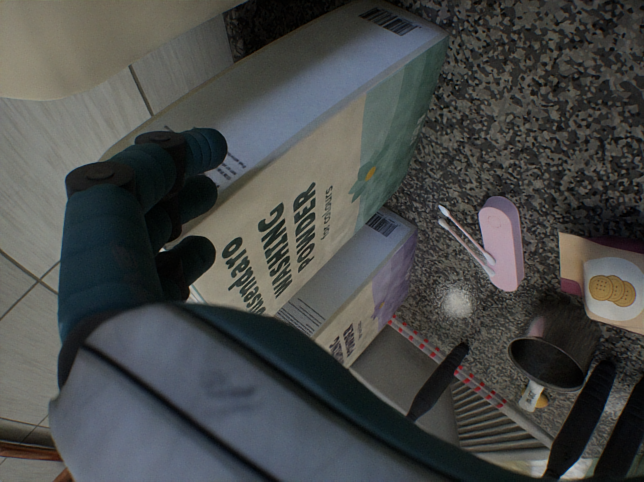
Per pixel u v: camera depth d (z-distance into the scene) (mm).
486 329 428
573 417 276
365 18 210
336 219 265
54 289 274
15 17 63
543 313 300
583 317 278
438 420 1145
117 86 221
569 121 193
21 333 265
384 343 1290
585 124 186
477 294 394
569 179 220
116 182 70
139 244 58
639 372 271
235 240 174
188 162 99
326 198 226
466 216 325
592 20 142
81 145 226
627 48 138
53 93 92
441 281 431
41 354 296
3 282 229
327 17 210
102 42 86
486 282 368
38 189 217
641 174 176
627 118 163
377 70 185
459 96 242
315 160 184
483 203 298
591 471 2035
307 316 349
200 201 120
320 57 189
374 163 253
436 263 413
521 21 172
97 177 69
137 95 238
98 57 89
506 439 770
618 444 239
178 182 99
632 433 238
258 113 169
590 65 160
